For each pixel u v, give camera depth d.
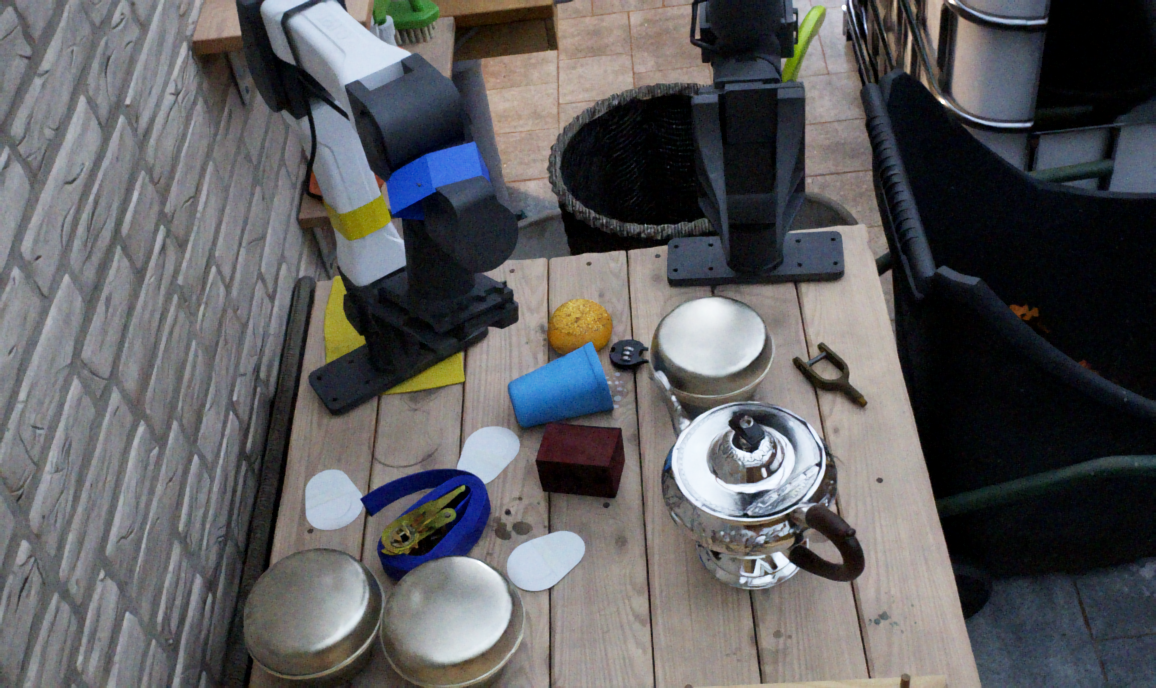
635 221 2.185
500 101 3.634
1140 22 2.302
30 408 1.075
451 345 1.143
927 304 1.964
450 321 1.141
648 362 1.491
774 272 1.554
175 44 1.490
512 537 1.360
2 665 0.994
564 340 1.505
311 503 1.415
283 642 1.201
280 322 1.777
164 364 1.367
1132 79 2.382
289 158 1.894
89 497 1.168
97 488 1.183
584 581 1.313
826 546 1.308
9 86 1.089
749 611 1.270
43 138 1.140
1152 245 2.421
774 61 1.127
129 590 1.234
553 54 3.757
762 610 1.267
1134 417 2.041
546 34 2.356
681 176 2.142
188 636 1.356
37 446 1.079
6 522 1.021
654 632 1.267
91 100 1.254
